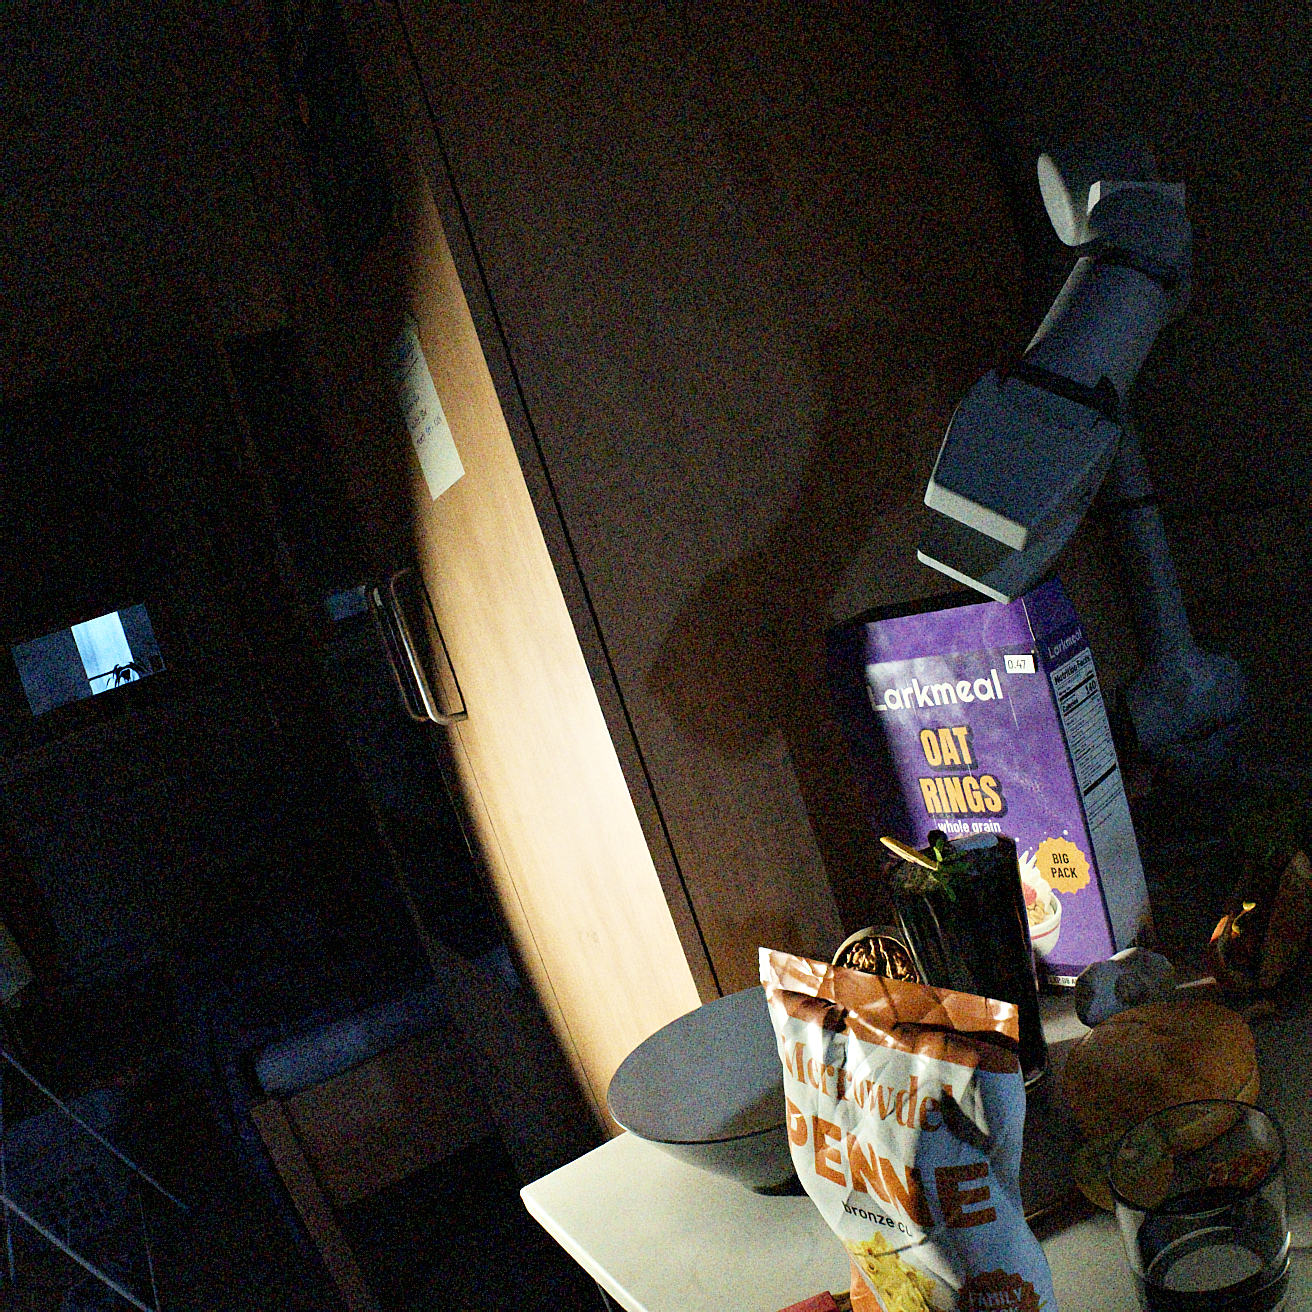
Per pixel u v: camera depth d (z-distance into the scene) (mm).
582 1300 1668
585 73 875
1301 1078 567
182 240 3453
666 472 887
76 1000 4351
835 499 960
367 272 984
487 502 909
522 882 1174
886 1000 421
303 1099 1715
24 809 4403
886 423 992
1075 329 621
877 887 958
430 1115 1810
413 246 873
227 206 1350
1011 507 568
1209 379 987
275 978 2006
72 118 2365
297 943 2127
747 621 913
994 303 1066
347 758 3456
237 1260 2038
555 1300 1686
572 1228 678
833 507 959
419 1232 2004
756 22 959
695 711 886
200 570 4820
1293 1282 422
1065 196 680
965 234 1056
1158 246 625
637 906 919
